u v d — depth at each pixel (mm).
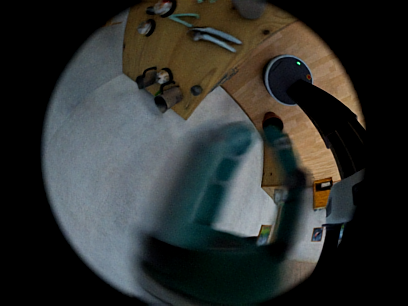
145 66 239
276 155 51
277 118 722
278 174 736
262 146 1133
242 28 64
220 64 186
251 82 724
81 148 141
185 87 302
